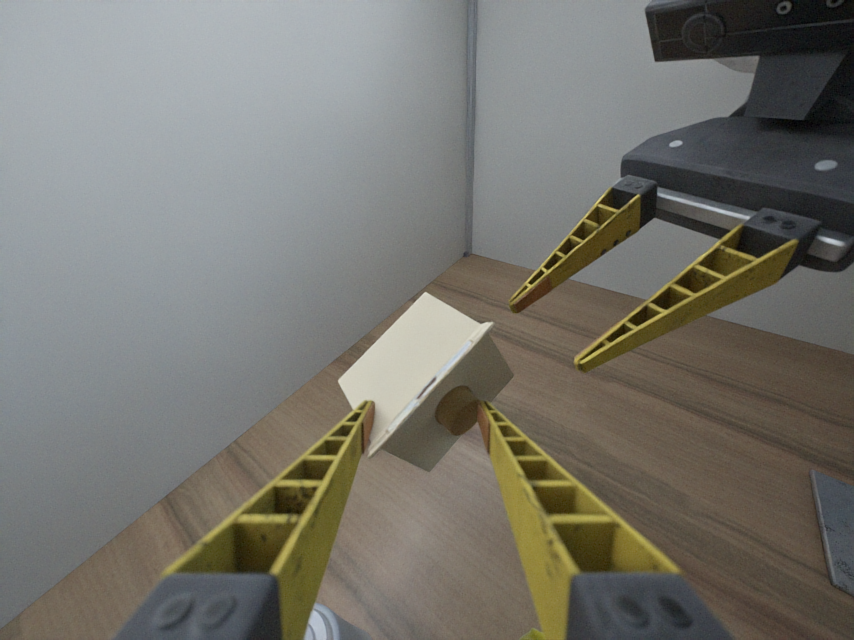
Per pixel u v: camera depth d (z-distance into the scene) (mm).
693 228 172
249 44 479
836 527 489
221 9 439
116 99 388
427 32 753
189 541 543
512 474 87
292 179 604
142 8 381
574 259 172
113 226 424
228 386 638
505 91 907
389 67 698
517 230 1126
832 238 118
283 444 678
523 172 1002
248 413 699
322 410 741
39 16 326
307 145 606
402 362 153
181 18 410
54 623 469
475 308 1012
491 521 537
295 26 521
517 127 940
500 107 938
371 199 785
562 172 933
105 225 417
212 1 429
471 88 939
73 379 442
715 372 750
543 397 728
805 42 117
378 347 171
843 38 109
